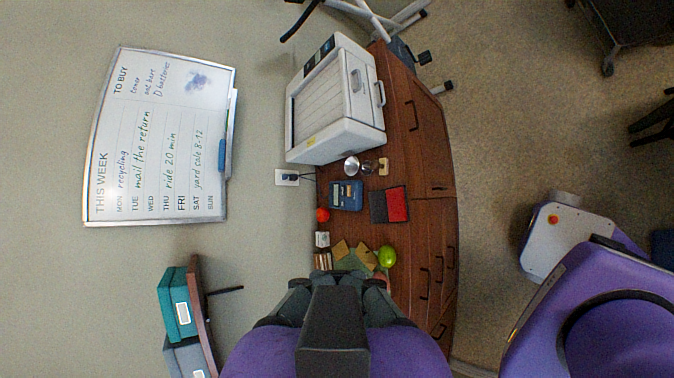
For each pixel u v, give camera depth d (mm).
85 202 290
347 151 607
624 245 271
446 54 1002
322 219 739
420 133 659
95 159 317
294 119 690
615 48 249
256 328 59
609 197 406
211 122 567
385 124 554
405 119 582
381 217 566
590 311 105
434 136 800
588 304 111
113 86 340
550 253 485
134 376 288
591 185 470
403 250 504
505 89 759
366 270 612
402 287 499
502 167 814
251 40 684
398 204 506
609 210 404
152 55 414
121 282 340
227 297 552
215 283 534
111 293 314
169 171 469
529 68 637
